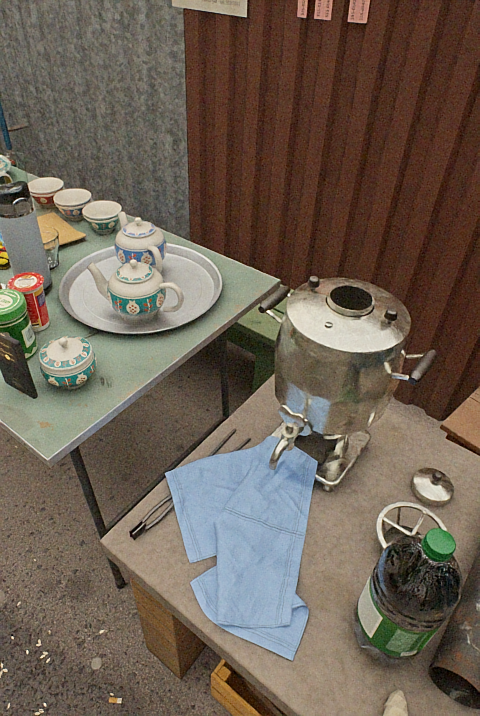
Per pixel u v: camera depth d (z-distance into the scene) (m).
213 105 1.717
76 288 1.187
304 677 0.738
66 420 0.888
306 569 0.860
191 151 1.862
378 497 0.970
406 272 1.575
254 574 0.836
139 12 1.683
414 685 0.734
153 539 0.894
